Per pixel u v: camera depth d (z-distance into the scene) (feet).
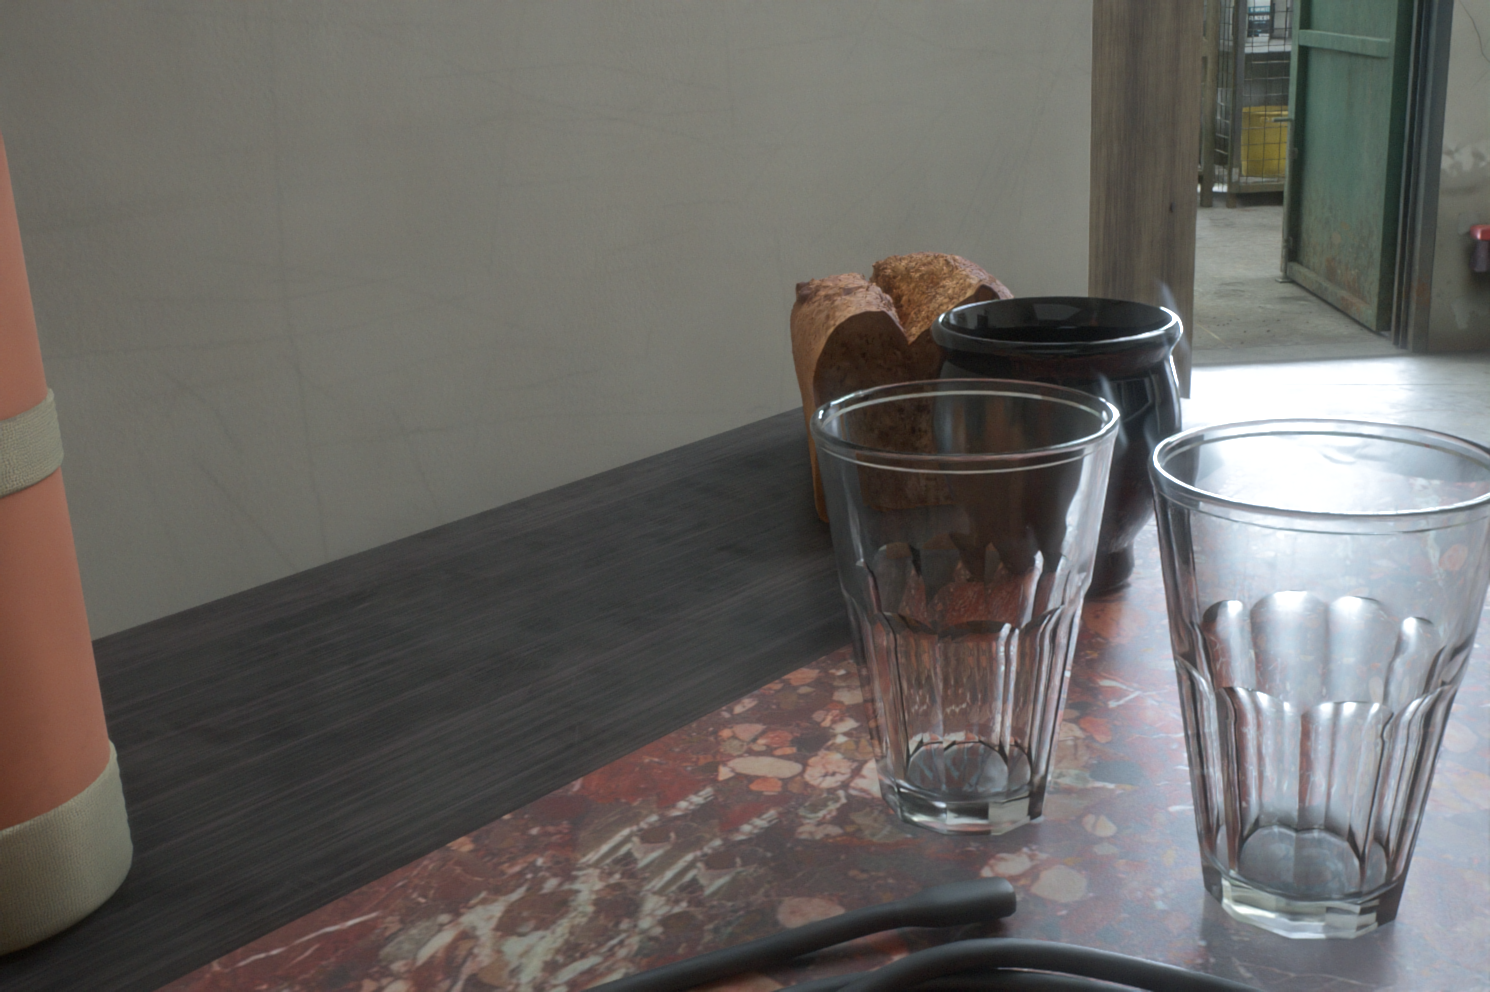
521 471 2.798
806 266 3.256
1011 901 1.343
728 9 2.978
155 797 1.659
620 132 2.835
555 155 2.737
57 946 1.404
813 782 1.607
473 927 1.387
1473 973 1.262
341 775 1.686
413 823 1.583
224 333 2.344
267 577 2.463
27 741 1.359
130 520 2.285
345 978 1.324
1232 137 20.792
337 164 2.434
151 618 2.334
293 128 2.370
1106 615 1.979
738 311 3.132
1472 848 1.435
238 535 2.415
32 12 2.073
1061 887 1.405
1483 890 1.371
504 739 1.749
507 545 2.353
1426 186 12.875
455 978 1.317
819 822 1.531
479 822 1.579
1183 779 1.578
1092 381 1.904
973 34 3.534
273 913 1.439
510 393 2.751
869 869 1.447
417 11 2.492
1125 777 1.587
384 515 2.603
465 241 2.630
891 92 3.361
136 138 2.200
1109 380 1.909
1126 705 1.739
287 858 1.530
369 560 2.318
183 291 2.287
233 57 2.283
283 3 2.326
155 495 2.307
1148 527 2.275
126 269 2.220
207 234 2.299
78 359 2.192
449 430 2.670
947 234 3.585
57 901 1.398
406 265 2.554
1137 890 1.395
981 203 3.660
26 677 1.350
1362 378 12.549
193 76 2.245
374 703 1.853
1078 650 1.883
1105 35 4.330
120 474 2.263
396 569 2.277
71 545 1.411
